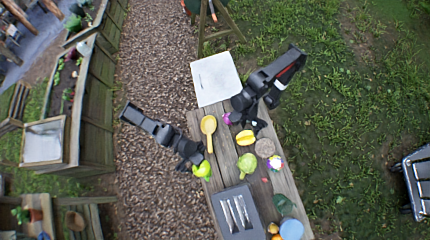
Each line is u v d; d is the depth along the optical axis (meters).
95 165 1.302
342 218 1.231
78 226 0.978
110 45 2.236
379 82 1.823
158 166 1.596
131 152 1.671
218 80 1.363
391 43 2.084
